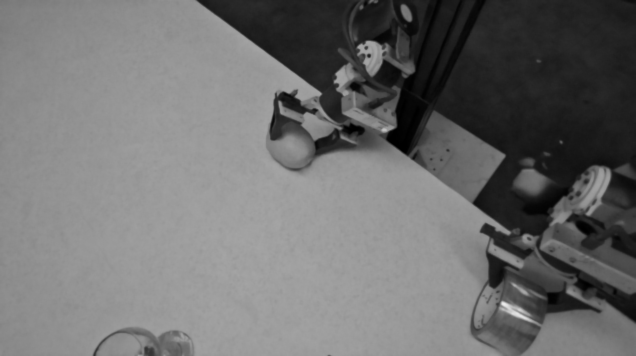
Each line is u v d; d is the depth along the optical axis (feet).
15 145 2.340
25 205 2.189
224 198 2.199
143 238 2.109
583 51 5.847
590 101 5.495
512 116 5.405
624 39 5.931
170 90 2.494
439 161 3.387
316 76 5.695
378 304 1.967
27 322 1.944
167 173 2.262
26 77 2.539
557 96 5.531
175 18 2.736
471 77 5.672
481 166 3.402
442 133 3.535
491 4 6.234
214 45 2.638
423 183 2.229
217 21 2.723
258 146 2.330
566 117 5.393
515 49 5.871
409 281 2.012
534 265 2.041
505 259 1.604
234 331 1.921
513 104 5.483
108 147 2.332
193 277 2.026
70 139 2.355
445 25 1.855
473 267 2.038
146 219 2.152
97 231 2.127
